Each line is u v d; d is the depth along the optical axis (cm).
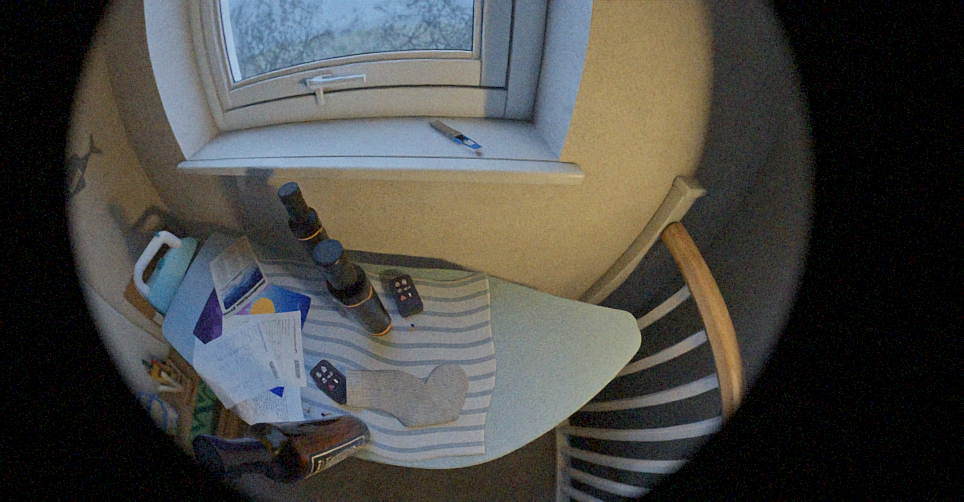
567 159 32.5
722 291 40.5
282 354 24.6
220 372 16.7
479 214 40.6
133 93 19.2
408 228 43.8
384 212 41.3
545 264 52.2
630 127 27.8
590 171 33.7
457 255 49.3
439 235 44.8
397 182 36.6
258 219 46.7
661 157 30.5
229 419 30.9
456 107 43.6
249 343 24.0
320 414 17.2
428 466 13.1
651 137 28.3
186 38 25.6
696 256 26.3
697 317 51.6
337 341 29.0
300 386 20.9
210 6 24.5
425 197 38.4
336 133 40.0
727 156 27.3
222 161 33.5
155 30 14.2
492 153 33.9
